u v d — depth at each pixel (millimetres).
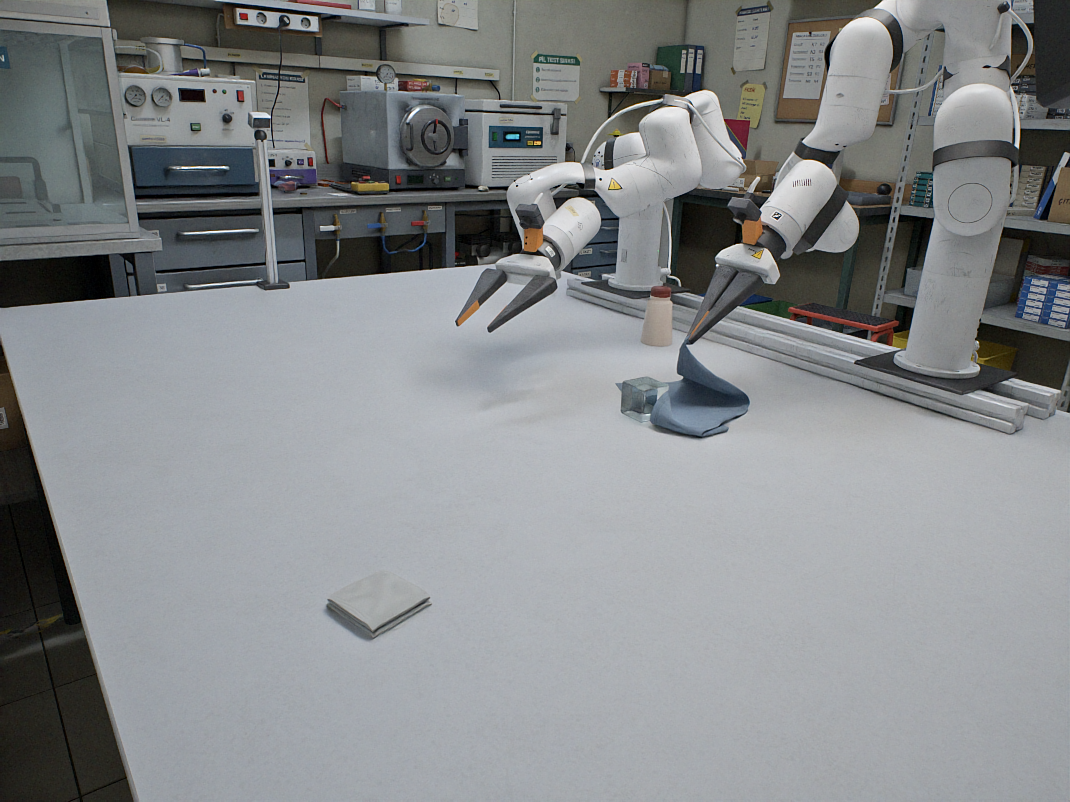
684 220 4582
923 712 573
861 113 1135
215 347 1369
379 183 2856
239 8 2743
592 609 678
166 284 2504
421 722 545
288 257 2718
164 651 605
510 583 711
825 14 3660
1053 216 2733
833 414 1164
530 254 1220
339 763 508
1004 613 695
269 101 3116
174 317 1551
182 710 547
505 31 3659
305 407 1111
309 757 512
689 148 1301
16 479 1812
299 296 1765
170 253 2483
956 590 728
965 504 897
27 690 1586
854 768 520
